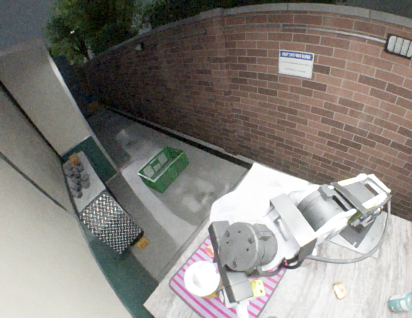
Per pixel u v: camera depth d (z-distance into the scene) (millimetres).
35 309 162
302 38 1059
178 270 548
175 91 2218
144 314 553
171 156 2371
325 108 1360
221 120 2072
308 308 461
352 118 1284
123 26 3086
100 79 3635
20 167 450
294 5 890
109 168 2010
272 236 211
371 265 547
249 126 1963
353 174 1633
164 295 475
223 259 196
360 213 253
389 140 1208
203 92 1960
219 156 2409
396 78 897
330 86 1212
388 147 1249
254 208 759
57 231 470
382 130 1195
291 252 194
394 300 399
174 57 1780
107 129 3289
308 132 1612
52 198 616
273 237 211
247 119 1906
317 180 1963
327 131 1494
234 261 183
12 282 154
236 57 1434
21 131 646
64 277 321
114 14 5109
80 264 462
